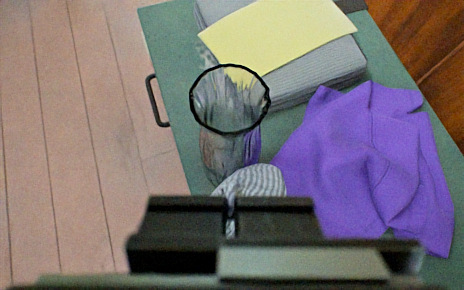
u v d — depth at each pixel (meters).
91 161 0.925
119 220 0.861
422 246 0.069
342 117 0.420
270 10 0.445
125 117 0.985
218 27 0.436
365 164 0.380
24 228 0.848
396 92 0.451
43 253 0.824
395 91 0.453
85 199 0.882
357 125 0.419
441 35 0.510
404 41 0.593
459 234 0.381
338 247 0.068
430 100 0.576
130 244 0.068
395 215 0.358
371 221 0.381
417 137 0.385
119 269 0.812
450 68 0.513
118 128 0.969
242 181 0.189
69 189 0.892
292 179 0.388
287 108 0.444
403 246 0.069
